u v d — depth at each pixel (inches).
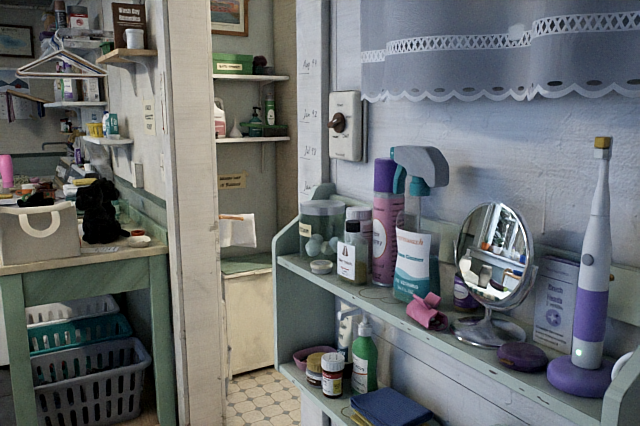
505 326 26.40
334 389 37.45
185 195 82.23
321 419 47.01
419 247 29.42
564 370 21.44
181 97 79.55
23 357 80.16
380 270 33.73
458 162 30.97
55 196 129.34
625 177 22.75
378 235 33.43
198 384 88.43
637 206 22.44
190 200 82.75
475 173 29.94
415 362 36.19
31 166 190.03
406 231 29.84
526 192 27.14
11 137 185.56
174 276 85.22
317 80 41.95
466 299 28.90
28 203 98.21
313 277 36.43
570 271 23.69
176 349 88.76
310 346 44.04
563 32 20.43
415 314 27.80
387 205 32.80
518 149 27.30
